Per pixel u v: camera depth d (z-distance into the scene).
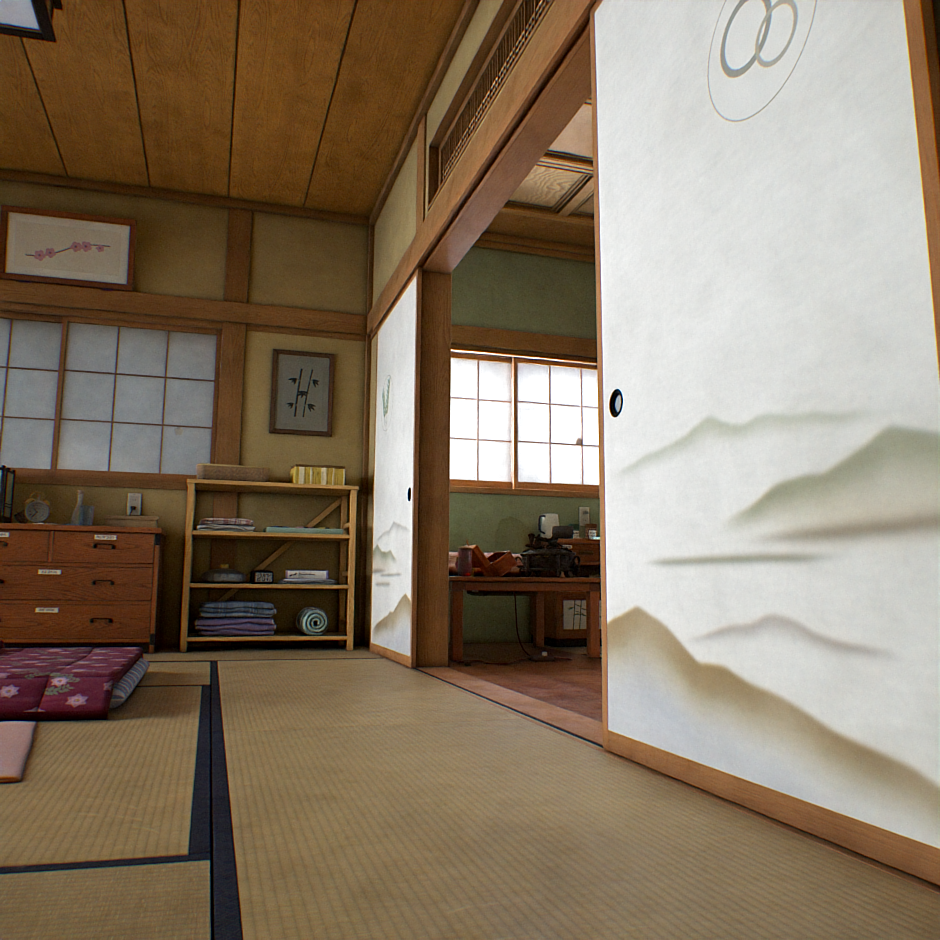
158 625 4.395
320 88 3.841
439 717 2.247
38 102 3.934
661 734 1.589
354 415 5.050
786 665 1.254
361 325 5.107
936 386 1.011
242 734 1.959
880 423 1.097
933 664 0.994
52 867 1.017
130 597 4.124
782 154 1.318
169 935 0.828
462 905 0.922
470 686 2.935
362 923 0.869
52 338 4.661
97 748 1.762
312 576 4.586
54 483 4.479
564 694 2.736
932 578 1.003
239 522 4.443
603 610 1.850
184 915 0.880
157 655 4.020
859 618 1.116
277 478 4.859
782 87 1.324
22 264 4.544
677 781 1.513
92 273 4.655
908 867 1.009
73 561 4.066
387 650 4.041
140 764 1.616
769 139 1.352
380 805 1.343
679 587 1.556
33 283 4.560
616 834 1.192
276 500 4.840
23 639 3.951
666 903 0.928
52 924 0.846
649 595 1.661
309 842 1.144
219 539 4.702
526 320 5.490
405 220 4.315
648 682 1.647
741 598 1.371
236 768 1.598
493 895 0.953
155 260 4.810
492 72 3.145
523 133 2.655
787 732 1.243
